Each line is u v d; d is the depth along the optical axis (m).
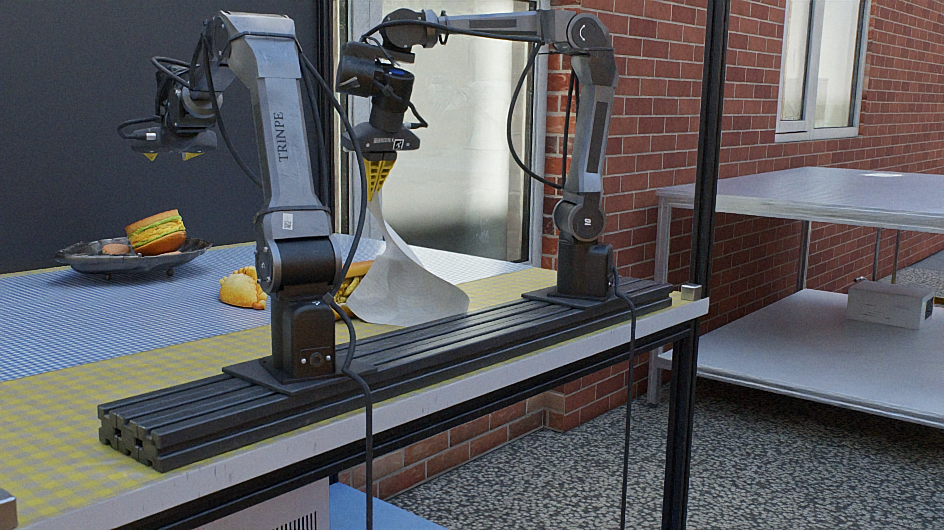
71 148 1.834
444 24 1.320
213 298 1.591
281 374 1.012
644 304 1.544
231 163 2.125
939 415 3.102
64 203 1.838
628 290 1.538
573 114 3.264
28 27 1.738
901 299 4.273
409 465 2.949
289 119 1.027
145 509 0.843
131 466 0.882
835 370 3.577
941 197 3.521
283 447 0.959
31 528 0.763
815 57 5.106
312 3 2.237
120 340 1.315
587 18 1.350
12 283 1.679
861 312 4.394
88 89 1.843
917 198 3.457
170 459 0.870
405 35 1.300
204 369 1.191
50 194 1.815
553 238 3.389
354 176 2.633
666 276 3.700
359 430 1.041
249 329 1.395
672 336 1.620
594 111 1.398
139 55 1.916
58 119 1.806
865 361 3.710
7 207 1.755
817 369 3.586
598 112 1.400
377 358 1.115
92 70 1.844
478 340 1.206
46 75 1.776
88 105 1.848
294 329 0.987
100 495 0.818
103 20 1.847
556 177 3.347
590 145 1.407
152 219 1.754
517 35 1.362
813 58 5.062
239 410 0.925
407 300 1.506
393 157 1.390
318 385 0.995
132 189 1.946
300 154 1.028
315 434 0.991
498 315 1.345
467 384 1.180
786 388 3.422
